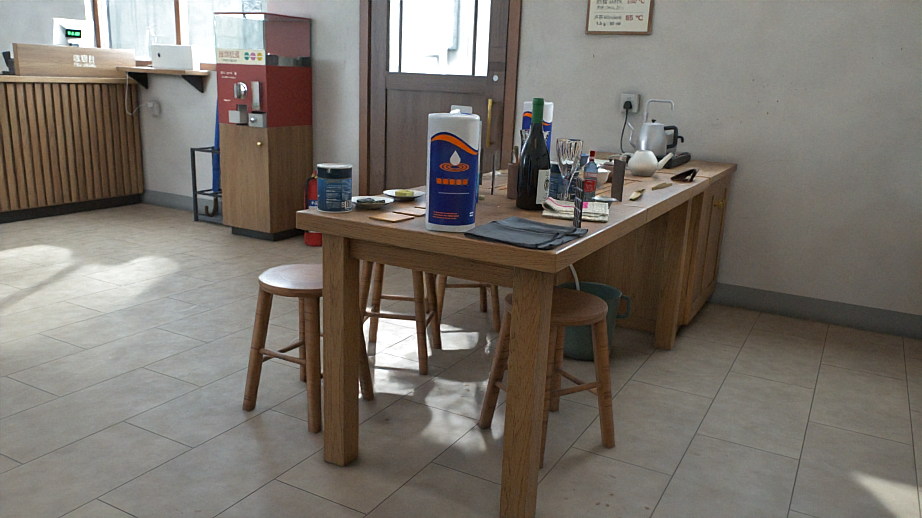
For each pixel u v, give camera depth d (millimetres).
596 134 3772
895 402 2576
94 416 2213
